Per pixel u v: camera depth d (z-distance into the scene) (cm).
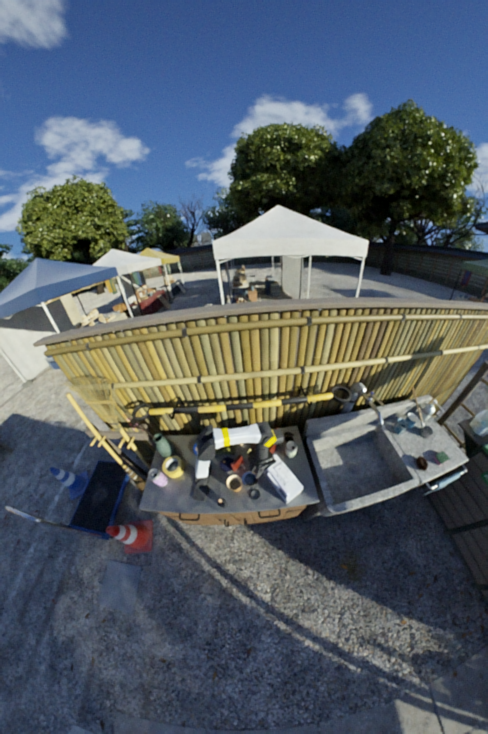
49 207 758.3
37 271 221.9
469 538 60.6
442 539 77.8
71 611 50.6
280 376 92.7
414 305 67.8
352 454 105.6
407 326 78.8
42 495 119.6
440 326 79.9
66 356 76.3
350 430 105.7
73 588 63.7
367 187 818.3
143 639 48.6
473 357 99.3
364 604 61.3
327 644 46.8
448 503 84.6
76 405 78.1
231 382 92.5
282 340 79.9
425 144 470.0
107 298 1226.4
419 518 96.8
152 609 65.2
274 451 94.7
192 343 77.7
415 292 751.2
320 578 81.3
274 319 72.5
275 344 80.8
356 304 67.2
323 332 78.5
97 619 51.9
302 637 52.6
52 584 60.8
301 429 125.5
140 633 51.2
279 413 111.2
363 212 1039.9
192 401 100.5
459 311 73.8
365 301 68.3
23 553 71.1
